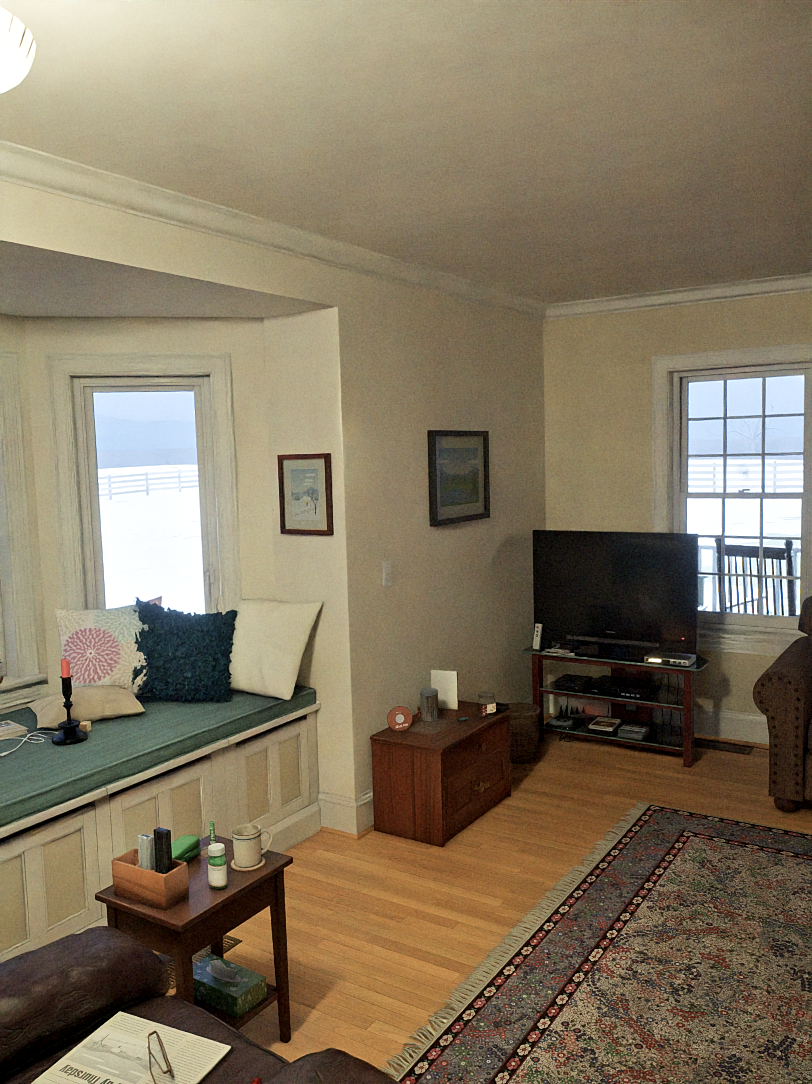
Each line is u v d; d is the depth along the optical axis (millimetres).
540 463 5633
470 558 4898
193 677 3866
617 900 3416
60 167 2629
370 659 4122
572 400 5550
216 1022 1955
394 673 4294
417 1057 2562
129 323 3951
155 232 2996
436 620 4611
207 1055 1820
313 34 1886
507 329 5197
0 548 3865
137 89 2140
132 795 3236
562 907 3375
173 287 3302
